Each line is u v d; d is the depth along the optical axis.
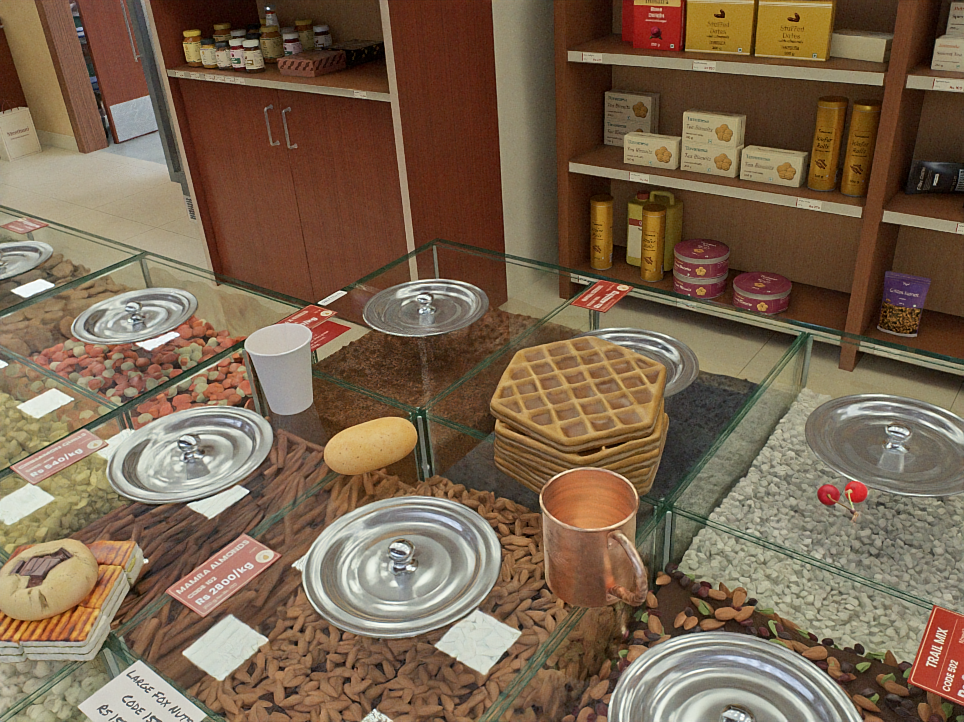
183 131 3.307
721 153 2.742
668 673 0.681
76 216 4.563
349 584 0.797
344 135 2.815
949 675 0.654
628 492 0.746
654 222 2.994
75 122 5.579
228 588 0.789
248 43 2.930
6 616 0.739
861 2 2.518
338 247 3.090
